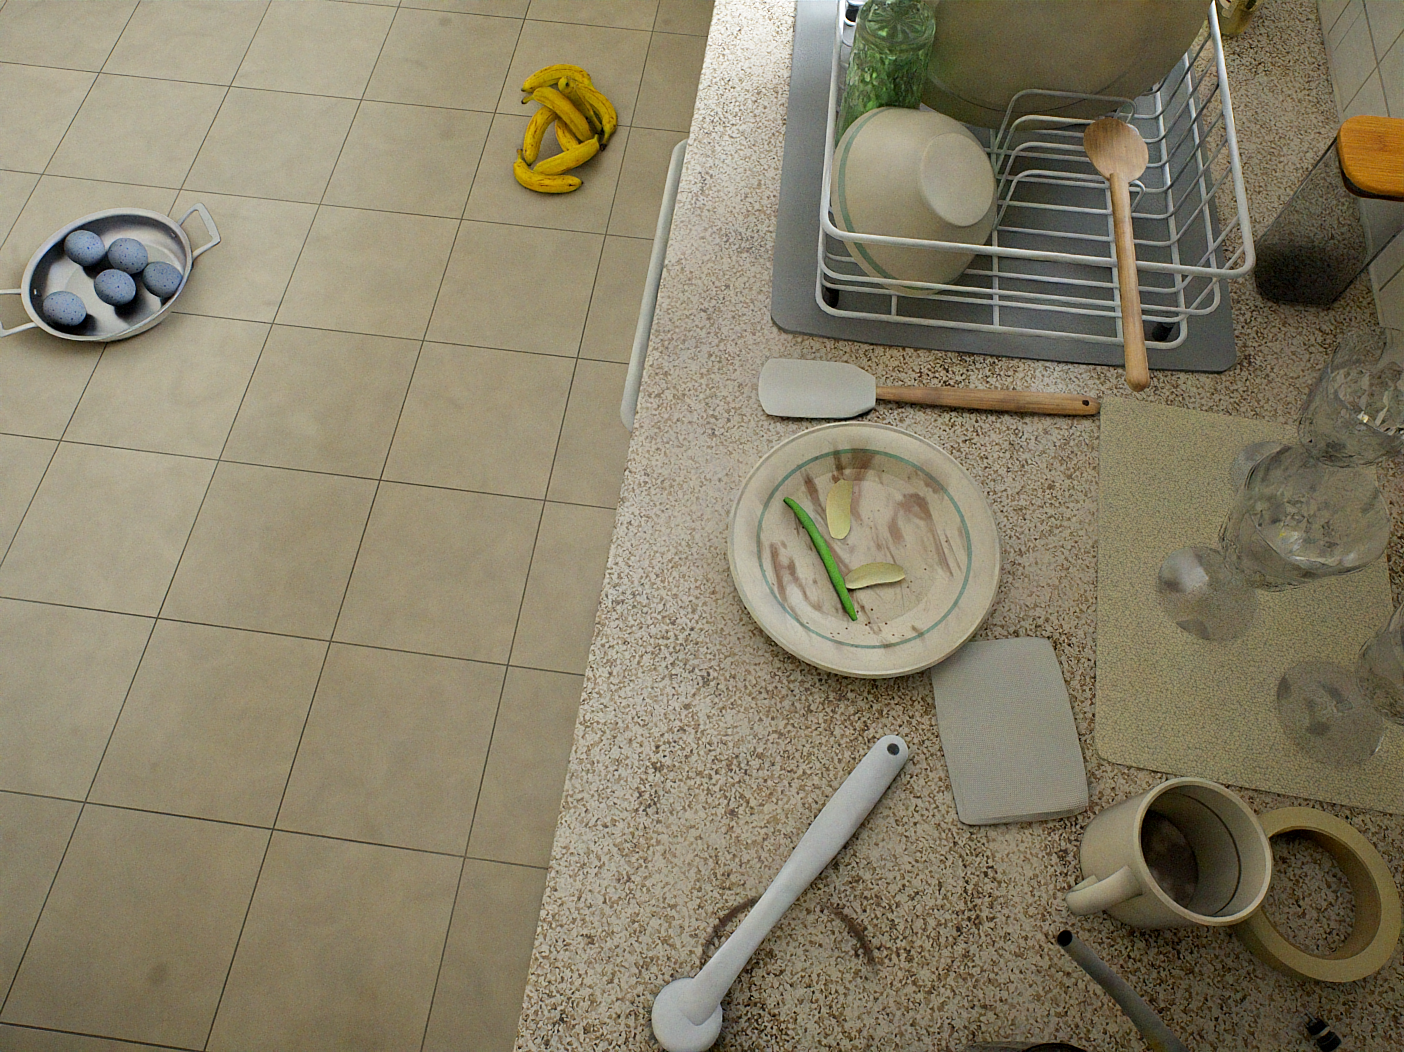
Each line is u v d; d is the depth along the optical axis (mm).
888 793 676
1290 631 726
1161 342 835
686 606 734
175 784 1558
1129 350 648
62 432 1830
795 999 621
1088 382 822
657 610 732
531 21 2319
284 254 2015
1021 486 779
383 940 1463
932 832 665
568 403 1868
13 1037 1404
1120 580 742
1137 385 631
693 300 854
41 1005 1422
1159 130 908
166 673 1635
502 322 1947
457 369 1898
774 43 993
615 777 679
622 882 650
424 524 1757
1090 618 732
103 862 1506
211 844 1519
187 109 2187
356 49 2274
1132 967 630
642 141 2157
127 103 2193
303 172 2111
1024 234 884
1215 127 949
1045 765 678
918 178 740
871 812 671
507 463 1812
